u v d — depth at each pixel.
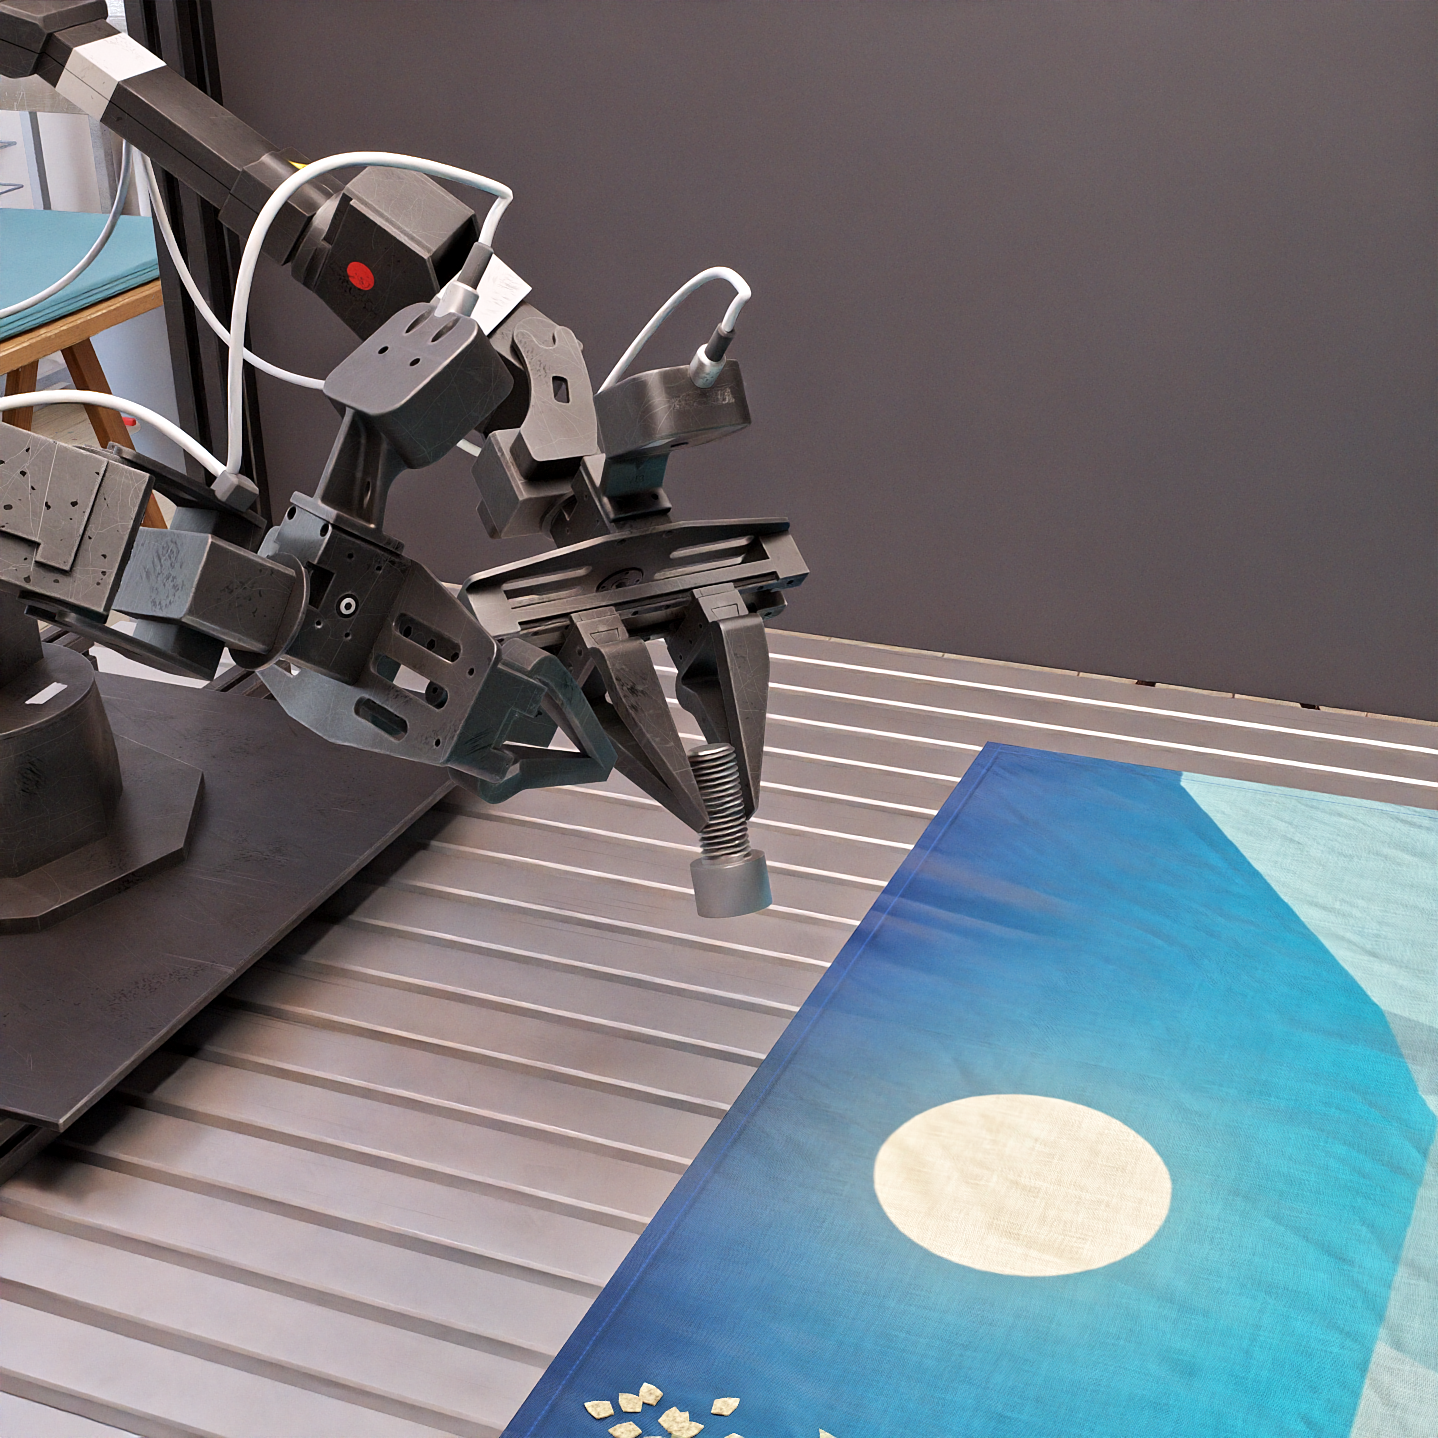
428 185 0.920
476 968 1.077
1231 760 1.265
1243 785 1.226
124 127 0.927
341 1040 1.024
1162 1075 0.979
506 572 0.860
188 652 0.706
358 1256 0.884
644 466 0.879
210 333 1.474
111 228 1.045
